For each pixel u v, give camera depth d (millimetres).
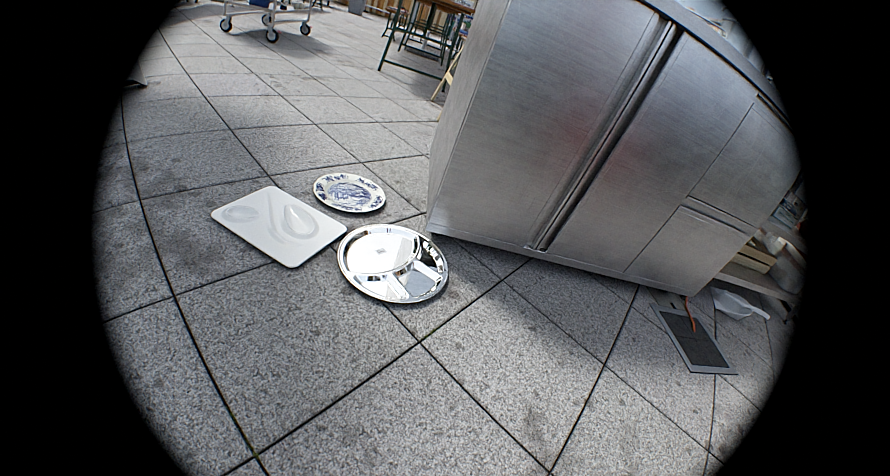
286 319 673
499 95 743
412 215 1162
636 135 809
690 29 625
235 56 1988
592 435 687
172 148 989
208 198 871
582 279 1202
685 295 1236
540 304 1002
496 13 732
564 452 636
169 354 519
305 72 2151
